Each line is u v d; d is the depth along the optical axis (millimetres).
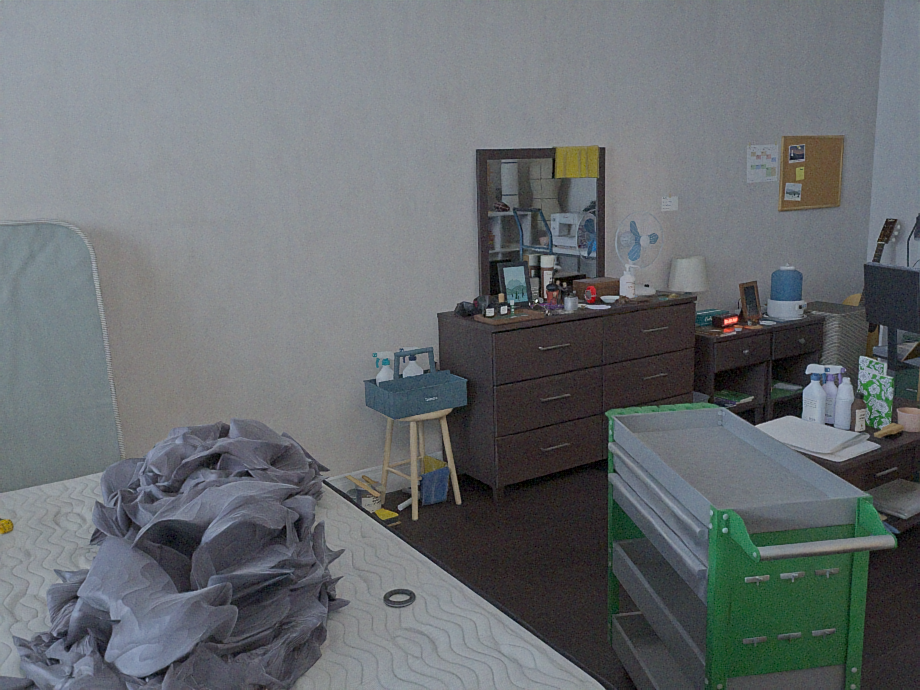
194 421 3454
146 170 3208
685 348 4269
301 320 3639
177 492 1760
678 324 4214
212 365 3459
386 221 3787
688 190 4783
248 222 3450
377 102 3676
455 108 3890
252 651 1294
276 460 1951
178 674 1177
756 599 1820
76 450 2894
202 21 3236
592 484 4024
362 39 3595
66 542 1770
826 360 4981
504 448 3736
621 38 4354
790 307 4858
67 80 3020
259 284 3514
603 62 4315
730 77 4826
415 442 3650
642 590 2250
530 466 3833
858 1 5338
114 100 3112
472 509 3771
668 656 2485
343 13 3533
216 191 3361
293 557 1479
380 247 3790
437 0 3757
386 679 1274
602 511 3711
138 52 3131
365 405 3872
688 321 4250
